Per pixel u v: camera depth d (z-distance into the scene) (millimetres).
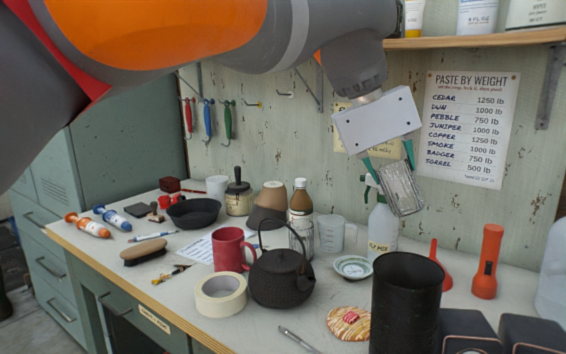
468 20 694
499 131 828
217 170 1499
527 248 852
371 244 878
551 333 562
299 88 1141
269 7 385
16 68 268
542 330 567
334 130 1099
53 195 1458
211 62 1358
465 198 913
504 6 765
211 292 815
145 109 1449
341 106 1064
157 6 264
